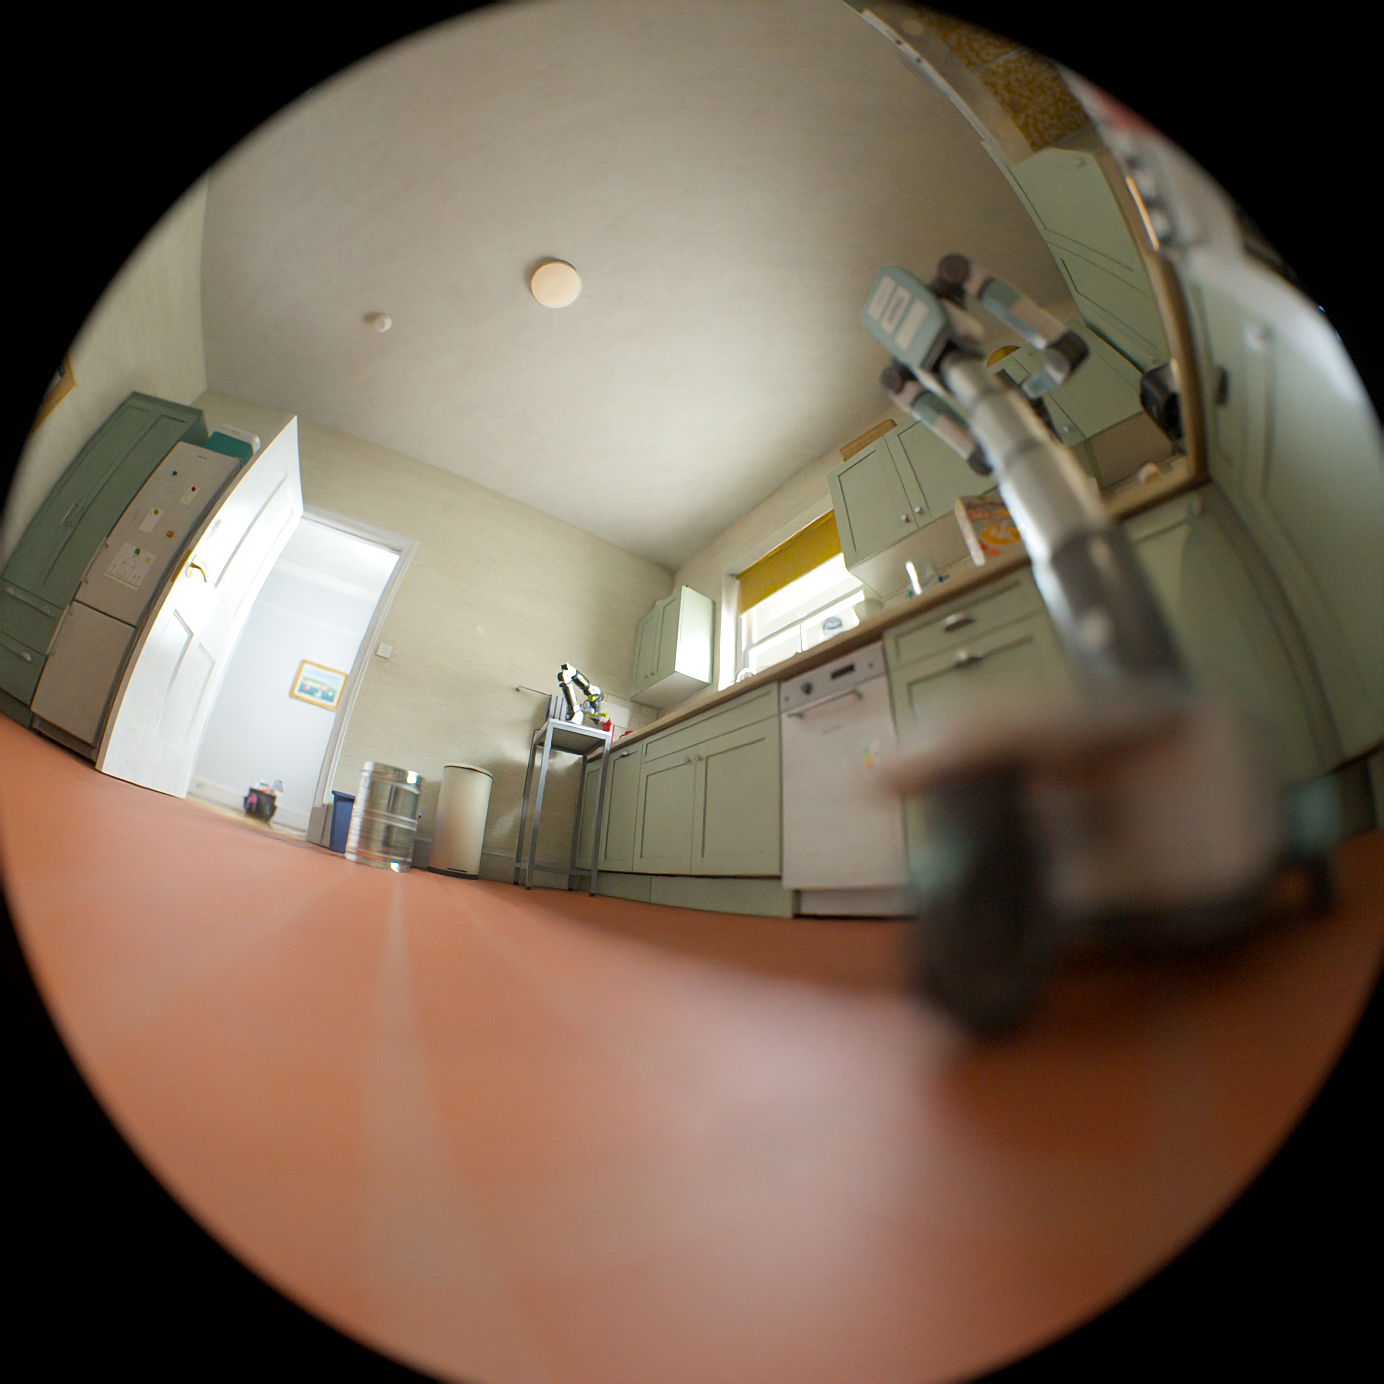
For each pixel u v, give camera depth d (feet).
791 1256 0.185
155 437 2.964
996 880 0.718
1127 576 1.227
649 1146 0.390
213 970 0.418
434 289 5.031
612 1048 0.739
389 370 6.441
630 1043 0.791
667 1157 0.367
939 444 5.259
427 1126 0.320
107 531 2.392
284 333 4.596
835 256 4.898
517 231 4.349
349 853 4.395
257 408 5.877
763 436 8.840
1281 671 1.226
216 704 9.135
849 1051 0.729
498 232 4.287
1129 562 1.241
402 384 6.859
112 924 0.270
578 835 9.004
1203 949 0.644
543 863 8.463
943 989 0.652
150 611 3.181
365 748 6.864
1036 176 1.509
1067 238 2.066
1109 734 0.653
